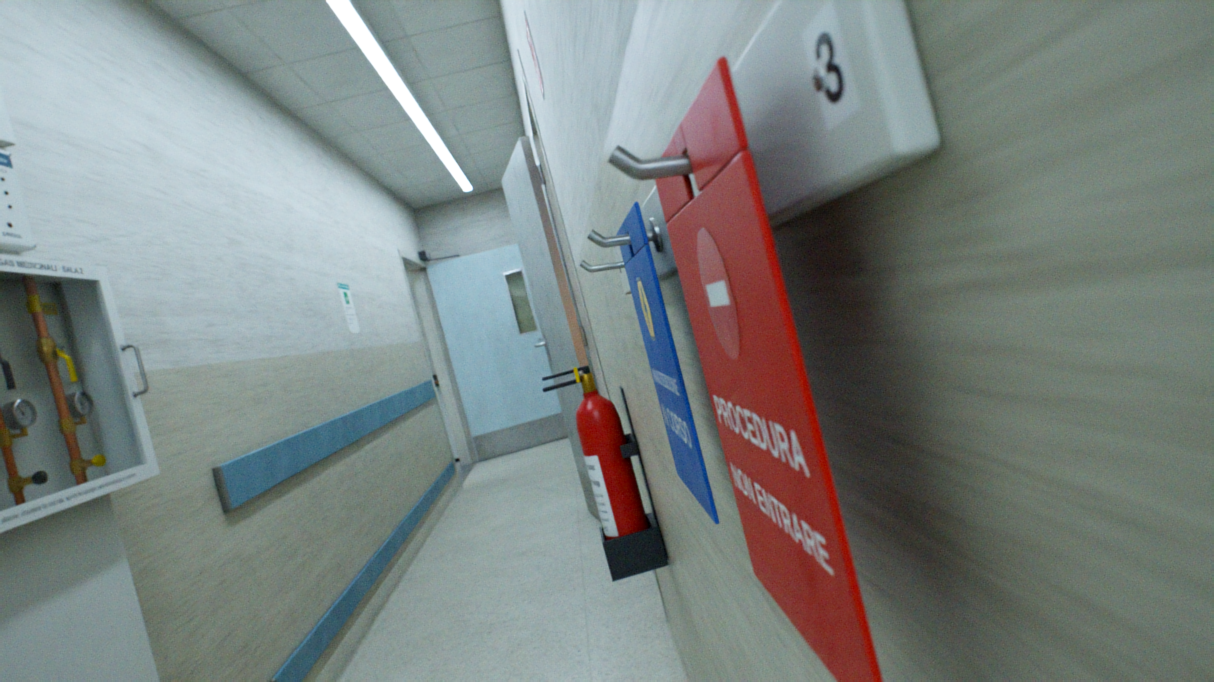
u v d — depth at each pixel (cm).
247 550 230.7
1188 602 12.5
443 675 253.7
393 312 525.7
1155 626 13.5
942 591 22.4
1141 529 13.2
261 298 294.5
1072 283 13.3
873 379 23.5
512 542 399.6
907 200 18.4
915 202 18.1
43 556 139.7
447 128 500.1
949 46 15.1
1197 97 10.0
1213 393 10.9
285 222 346.3
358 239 478.7
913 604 25.1
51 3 202.3
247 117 331.2
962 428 18.7
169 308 222.1
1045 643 17.4
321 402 332.1
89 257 189.4
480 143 559.1
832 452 29.6
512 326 720.2
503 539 410.4
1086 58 11.6
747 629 66.9
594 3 60.0
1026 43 12.9
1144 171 11.1
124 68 232.4
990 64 13.9
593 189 105.6
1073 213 12.8
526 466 622.3
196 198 259.3
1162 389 11.9
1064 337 13.9
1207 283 10.5
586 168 108.0
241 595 220.0
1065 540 15.5
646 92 48.2
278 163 357.9
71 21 209.7
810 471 21.4
